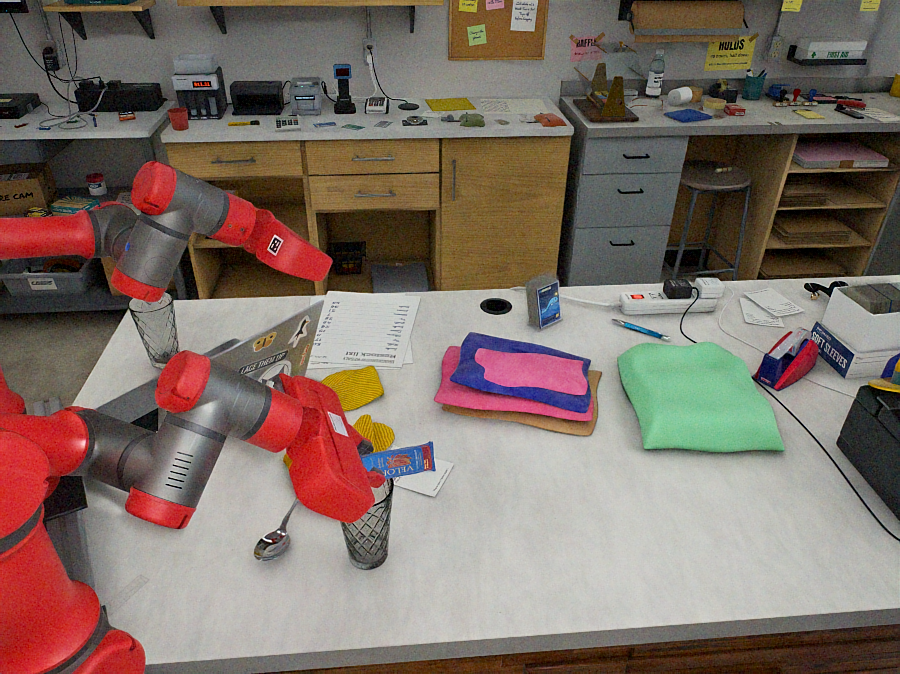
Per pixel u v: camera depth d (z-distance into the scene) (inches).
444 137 105.09
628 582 36.43
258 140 102.87
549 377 47.99
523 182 111.12
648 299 59.03
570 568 37.15
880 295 50.45
